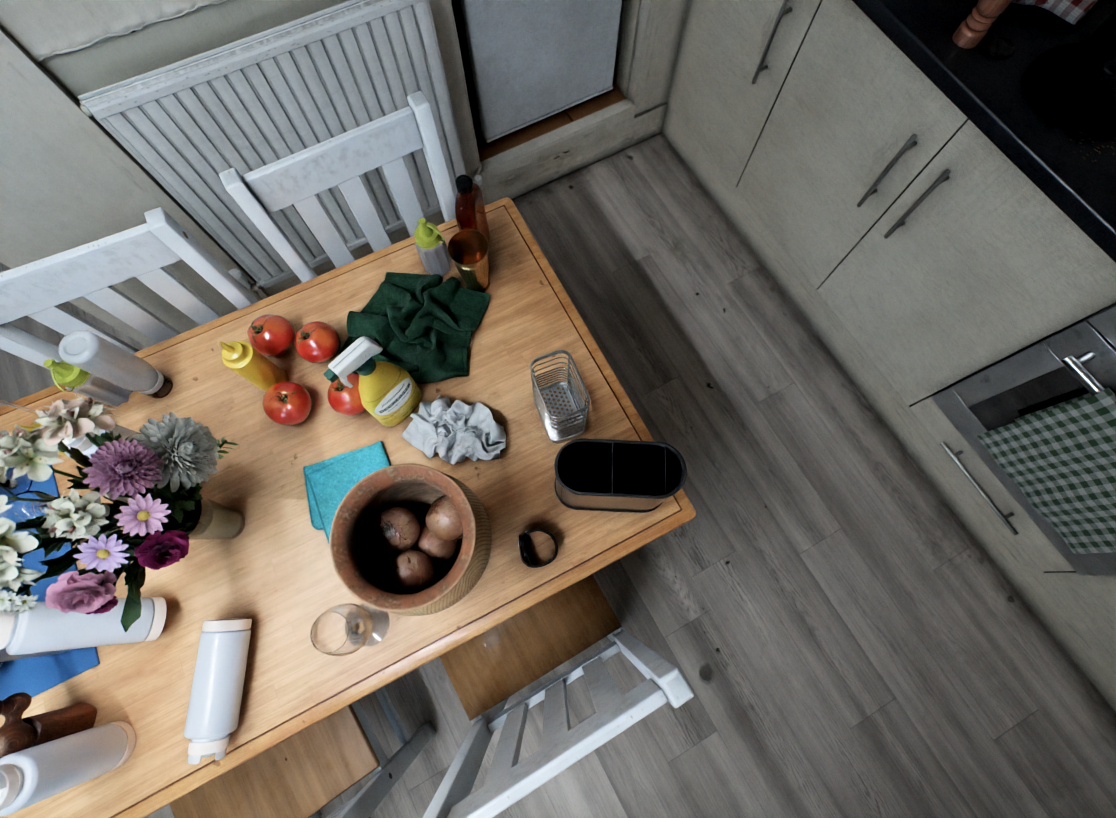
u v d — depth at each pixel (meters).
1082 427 1.185
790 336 1.975
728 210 2.105
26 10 1.026
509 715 1.149
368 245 1.967
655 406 1.890
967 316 1.404
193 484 0.787
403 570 0.808
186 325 1.842
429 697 1.605
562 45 1.755
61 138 1.204
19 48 1.053
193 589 0.982
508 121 1.913
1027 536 1.566
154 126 1.203
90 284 0.981
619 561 1.730
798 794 1.537
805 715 1.598
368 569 0.842
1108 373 1.157
